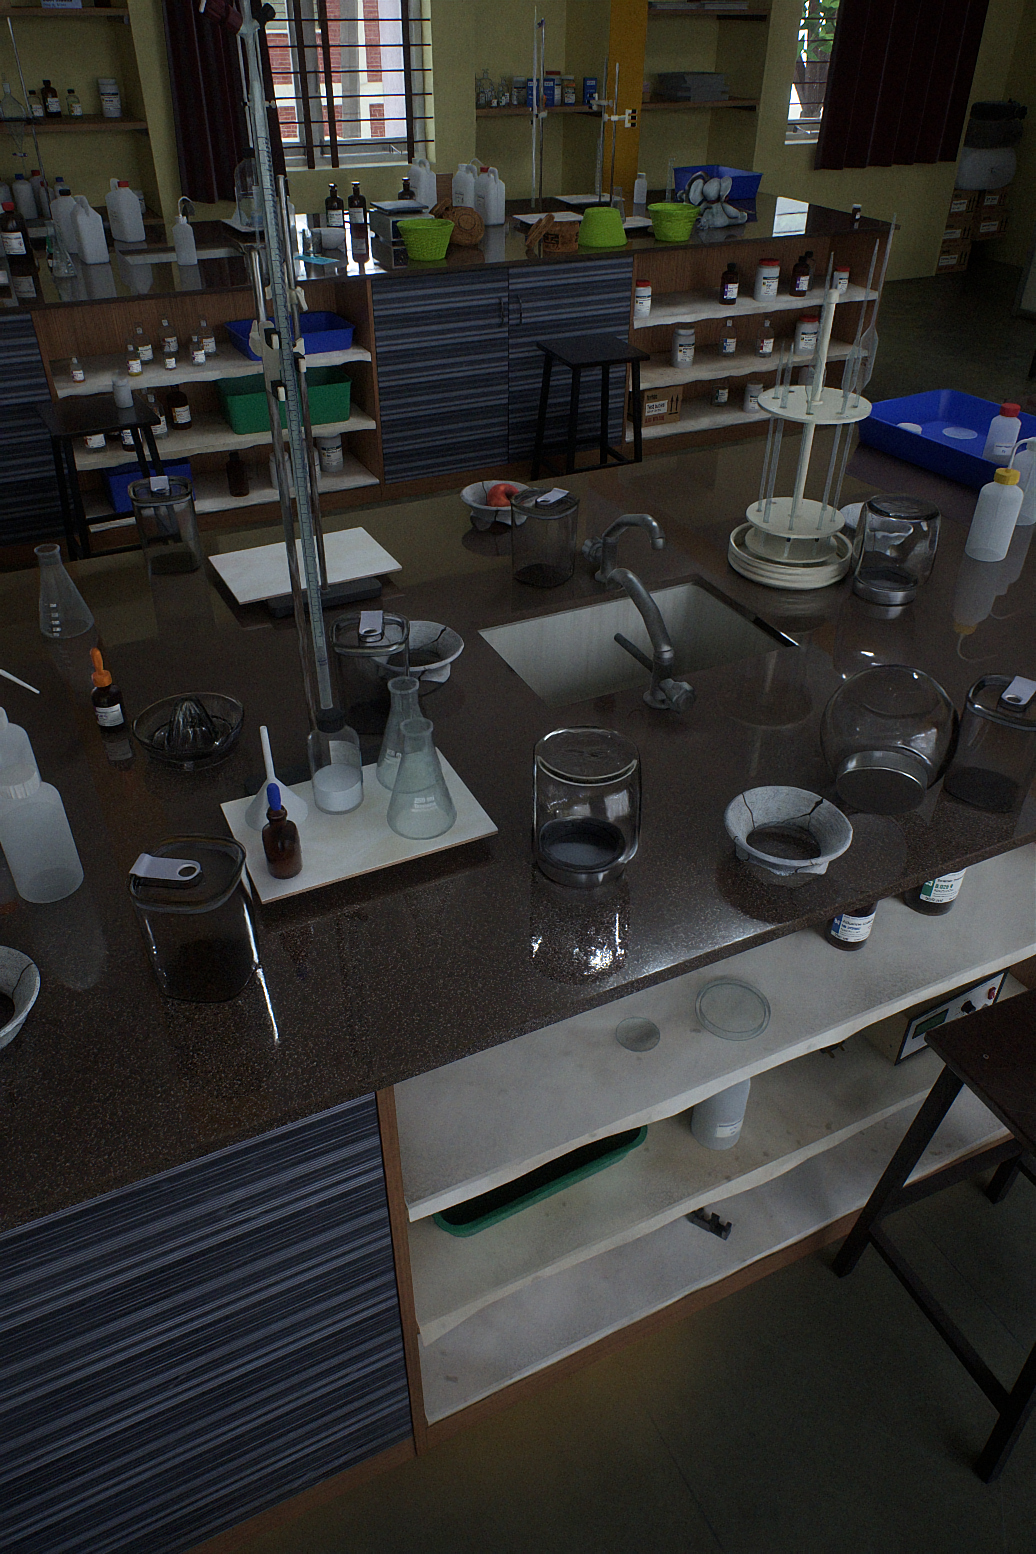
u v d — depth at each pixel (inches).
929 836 54.50
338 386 169.10
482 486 87.54
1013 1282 72.36
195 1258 44.05
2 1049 43.20
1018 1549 59.96
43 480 156.01
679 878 51.79
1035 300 281.82
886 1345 68.93
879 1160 75.73
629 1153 63.87
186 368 159.55
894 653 69.52
